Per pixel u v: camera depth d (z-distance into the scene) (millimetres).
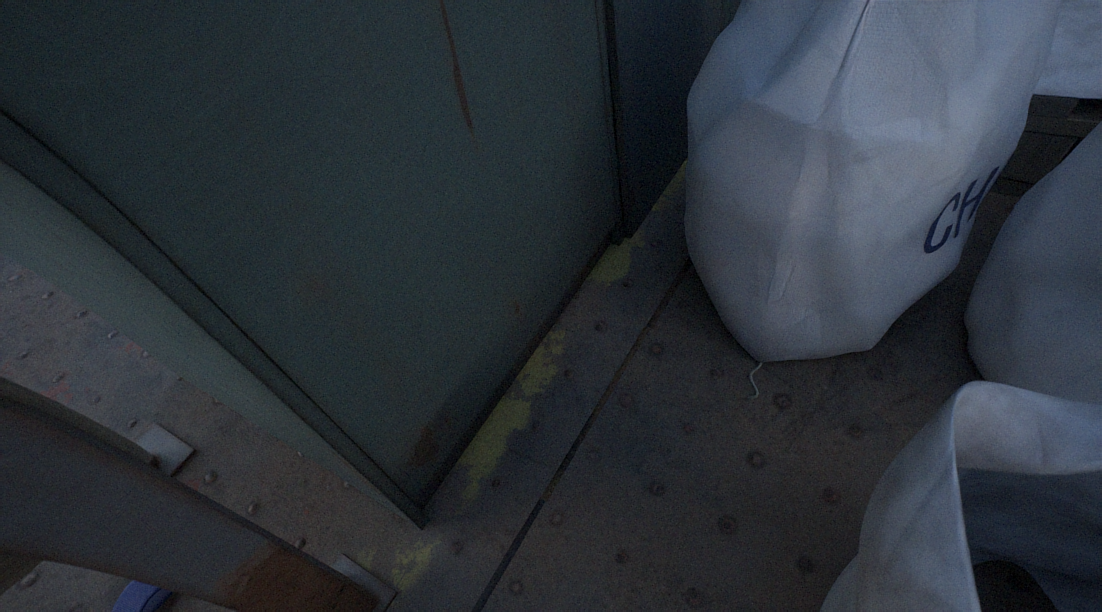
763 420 688
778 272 608
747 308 670
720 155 580
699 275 760
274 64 338
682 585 602
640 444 691
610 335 781
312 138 375
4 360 895
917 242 578
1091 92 713
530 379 759
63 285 630
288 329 411
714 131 576
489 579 629
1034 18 491
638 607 596
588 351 771
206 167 326
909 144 485
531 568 630
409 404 561
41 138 268
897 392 686
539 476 685
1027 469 331
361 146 409
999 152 554
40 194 284
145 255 316
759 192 564
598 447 695
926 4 442
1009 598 563
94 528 340
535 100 561
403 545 662
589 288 830
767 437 676
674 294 805
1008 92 508
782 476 650
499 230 585
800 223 555
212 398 809
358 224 430
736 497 644
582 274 824
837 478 641
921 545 295
